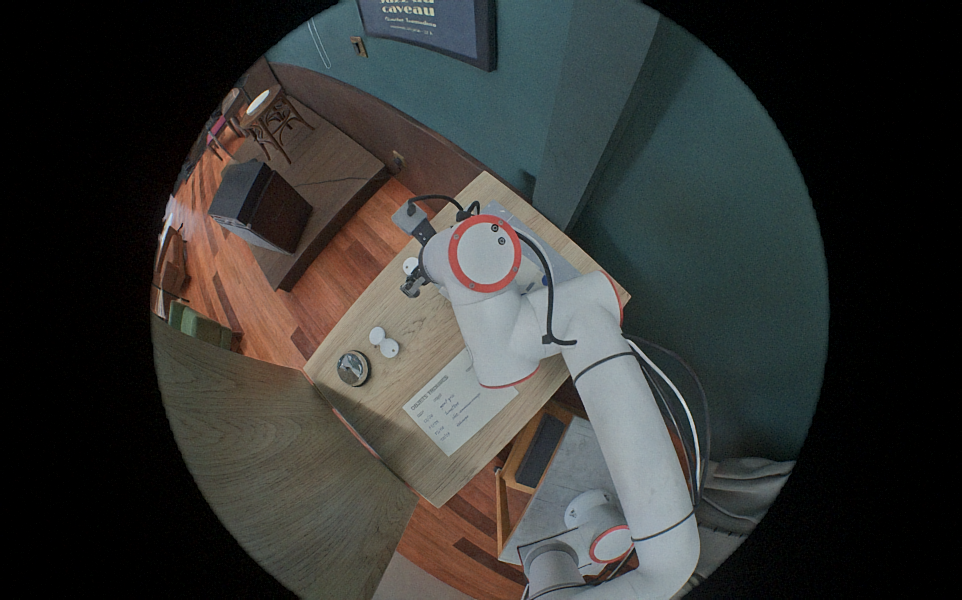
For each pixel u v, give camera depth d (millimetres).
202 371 271
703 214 437
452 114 789
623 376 315
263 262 1621
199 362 274
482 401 695
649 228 601
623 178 544
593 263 745
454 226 348
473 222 328
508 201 770
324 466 432
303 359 1709
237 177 1074
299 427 466
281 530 198
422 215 427
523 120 615
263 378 472
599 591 209
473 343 372
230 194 1059
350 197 1667
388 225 1825
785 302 354
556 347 377
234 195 1056
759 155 229
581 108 384
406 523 481
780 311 381
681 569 172
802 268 262
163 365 150
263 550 130
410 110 931
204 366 284
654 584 173
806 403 346
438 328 725
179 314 1305
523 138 676
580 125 419
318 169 1710
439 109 808
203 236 1879
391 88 858
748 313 488
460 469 677
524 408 697
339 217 1731
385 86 868
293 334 1733
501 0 297
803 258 248
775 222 284
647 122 381
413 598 1119
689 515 220
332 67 934
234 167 1090
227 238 1856
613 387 313
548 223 760
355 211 1825
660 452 267
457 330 724
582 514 653
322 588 152
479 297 350
